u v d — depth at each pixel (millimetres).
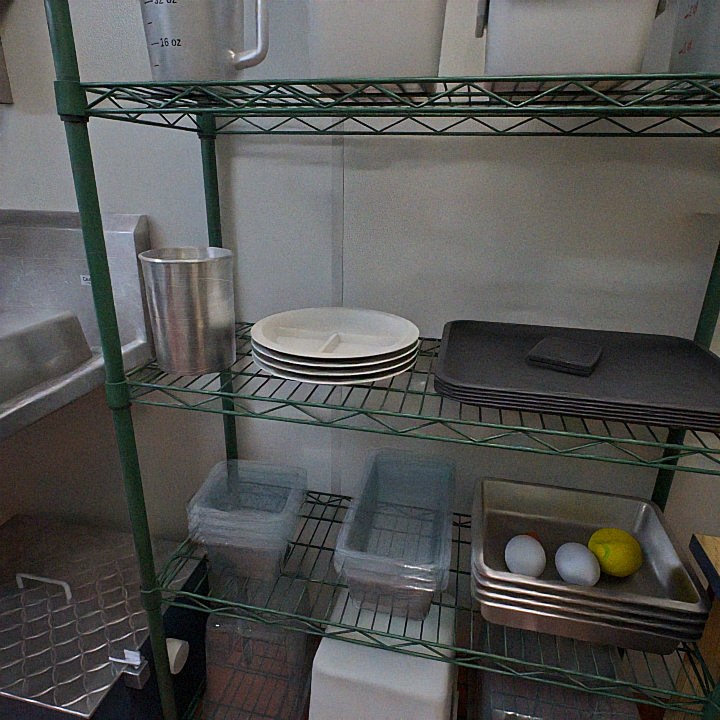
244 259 988
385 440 1056
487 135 801
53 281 1035
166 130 935
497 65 530
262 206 944
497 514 963
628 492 978
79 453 1258
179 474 1210
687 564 761
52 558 1159
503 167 834
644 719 1156
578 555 778
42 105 971
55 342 907
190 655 1168
